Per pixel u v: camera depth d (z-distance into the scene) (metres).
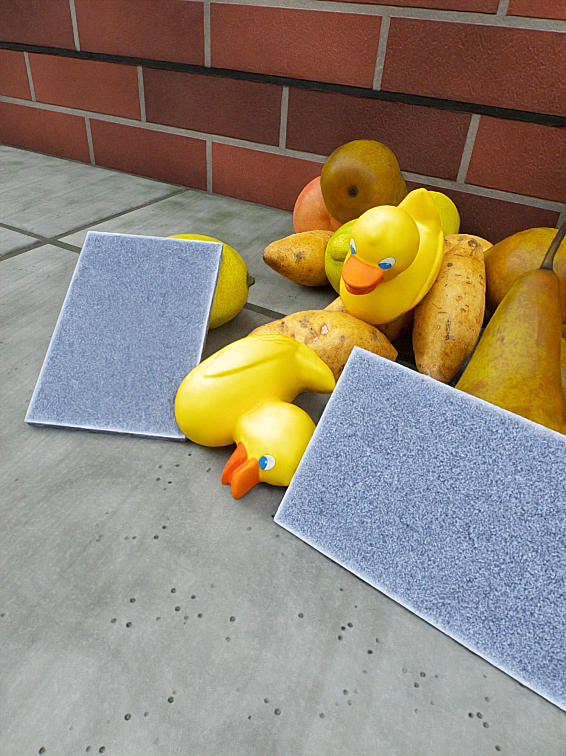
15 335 0.409
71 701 0.201
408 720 0.204
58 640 0.220
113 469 0.301
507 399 0.250
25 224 0.592
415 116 0.550
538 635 0.215
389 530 0.248
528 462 0.226
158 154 0.736
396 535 0.246
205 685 0.210
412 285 0.350
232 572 0.252
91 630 0.225
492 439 0.233
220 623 0.231
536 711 0.209
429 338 0.360
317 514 0.265
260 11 0.574
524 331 0.262
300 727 0.199
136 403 0.327
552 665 0.211
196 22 0.616
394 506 0.248
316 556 0.263
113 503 0.281
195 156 0.707
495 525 0.228
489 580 0.226
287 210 0.679
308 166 0.636
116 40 0.679
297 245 0.464
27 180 0.726
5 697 0.201
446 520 0.237
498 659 0.219
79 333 0.348
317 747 0.194
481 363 0.272
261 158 0.661
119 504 0.281
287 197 0.670
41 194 0.680
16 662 0.212
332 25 0.546
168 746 0.191
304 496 0.269
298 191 0.659
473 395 0.262
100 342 0.346
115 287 0.364
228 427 0.293
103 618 0.229
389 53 0.533
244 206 0.692
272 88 0.610
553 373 0.258
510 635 0.219
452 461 0.240
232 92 0.637
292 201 0.670
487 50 0.491
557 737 0.201
